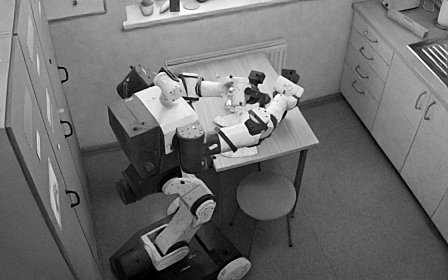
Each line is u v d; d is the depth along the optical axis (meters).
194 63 2.927
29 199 1.200
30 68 1.515
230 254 2.329
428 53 2.681
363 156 3.131
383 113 2.992
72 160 2.221
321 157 3.147
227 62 2.891
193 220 2.230
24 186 1.168
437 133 2.440
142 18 2.768
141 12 2.822
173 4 2.796
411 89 2.655
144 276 2.204
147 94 1.834
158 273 2.270
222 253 2.329
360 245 2.531
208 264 2.319
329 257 2.481
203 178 3.025
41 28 1.994
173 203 2.655
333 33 3.279
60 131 1.994
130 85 1.929
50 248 1.348
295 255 2.510
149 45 2.887
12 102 1.132
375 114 3.094
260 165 2.822
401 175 2.836
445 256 2.379
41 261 1.378
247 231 2.669
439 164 2.435
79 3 2.590
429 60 2.625
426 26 2.913
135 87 1.929
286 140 2.347
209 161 3.149
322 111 3.530
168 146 1.711
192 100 2.092
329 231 2.637
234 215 2.636
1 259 1.325
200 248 2.406
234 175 3.042
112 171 3.070
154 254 2.209
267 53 3.056
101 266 2.346
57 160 1.711
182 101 1.828
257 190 2.413
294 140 2.345
